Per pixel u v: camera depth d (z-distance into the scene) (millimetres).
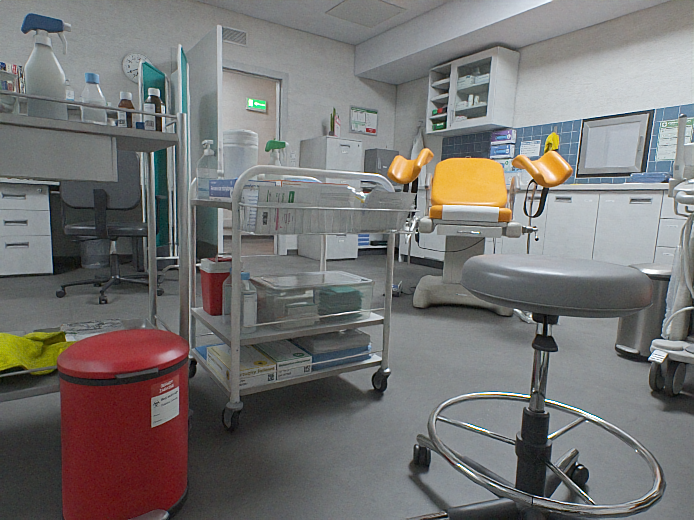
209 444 1273
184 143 1154
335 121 4968
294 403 1539
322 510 1025
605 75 3842
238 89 6877
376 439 1331
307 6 4552
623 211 3214
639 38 3629
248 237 7272
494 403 1606
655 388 1759
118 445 890
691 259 1790
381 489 1106
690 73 3364
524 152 4481
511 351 2185
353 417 1457
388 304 1586
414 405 1561
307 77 5319
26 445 1251
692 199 1507
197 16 4574
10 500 1037
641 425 1503
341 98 5609
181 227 1178
